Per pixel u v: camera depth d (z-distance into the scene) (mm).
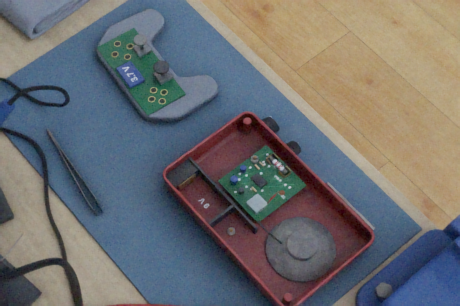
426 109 1798
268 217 784
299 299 748
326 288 758
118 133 827
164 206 793
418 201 1703
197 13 892
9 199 798
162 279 761
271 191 782
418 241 768
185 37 878
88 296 756
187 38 878
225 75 858
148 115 822
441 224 1681
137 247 774
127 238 778
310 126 832
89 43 874
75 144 822
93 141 823
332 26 1893
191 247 775
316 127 832
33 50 874
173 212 790
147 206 793
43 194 801
